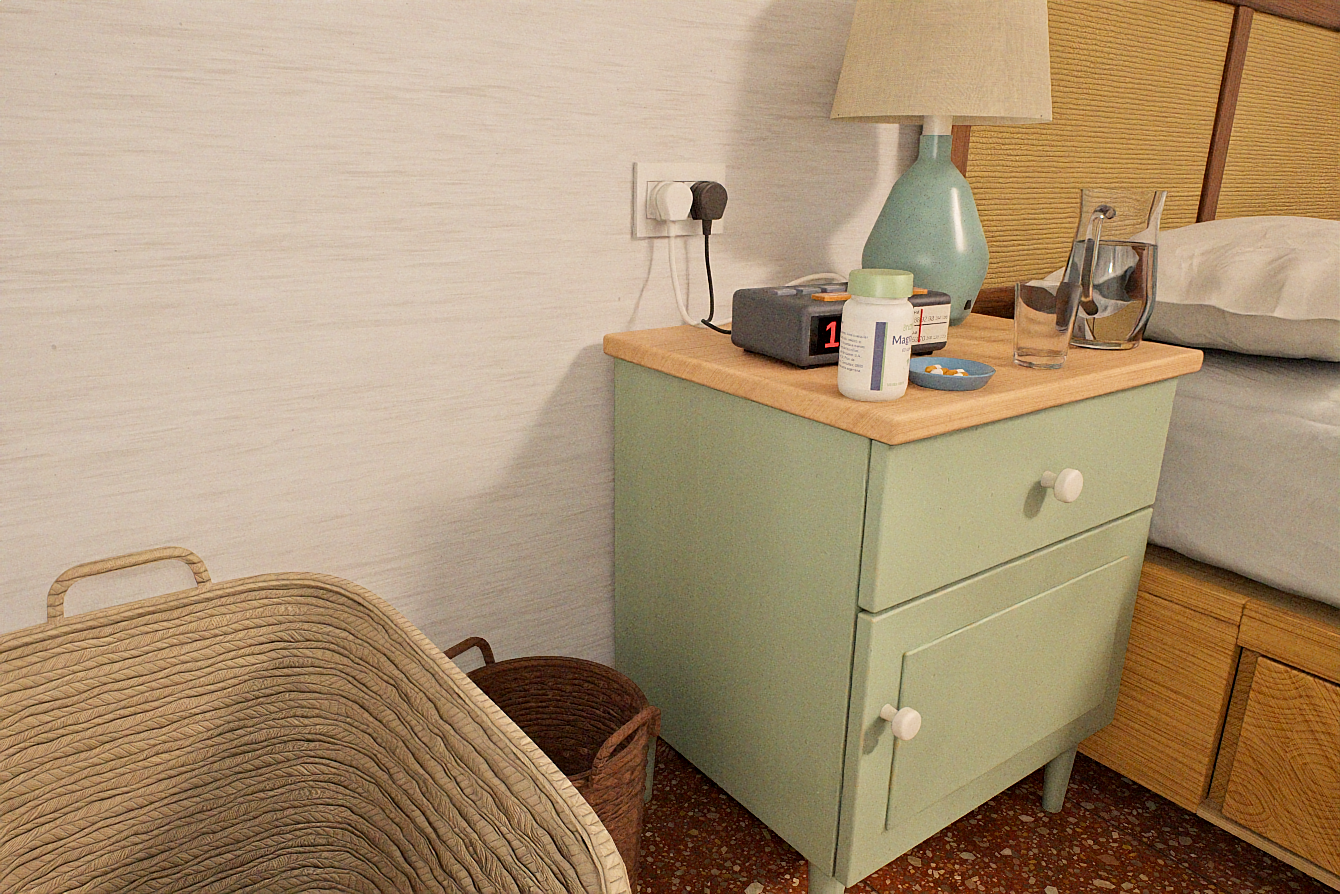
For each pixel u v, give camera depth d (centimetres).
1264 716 94.0
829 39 104.4
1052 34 120.6
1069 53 123.8
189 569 77.7
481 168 84.0
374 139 77.7
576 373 95.7
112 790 62.8
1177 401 99.0
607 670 92.1
